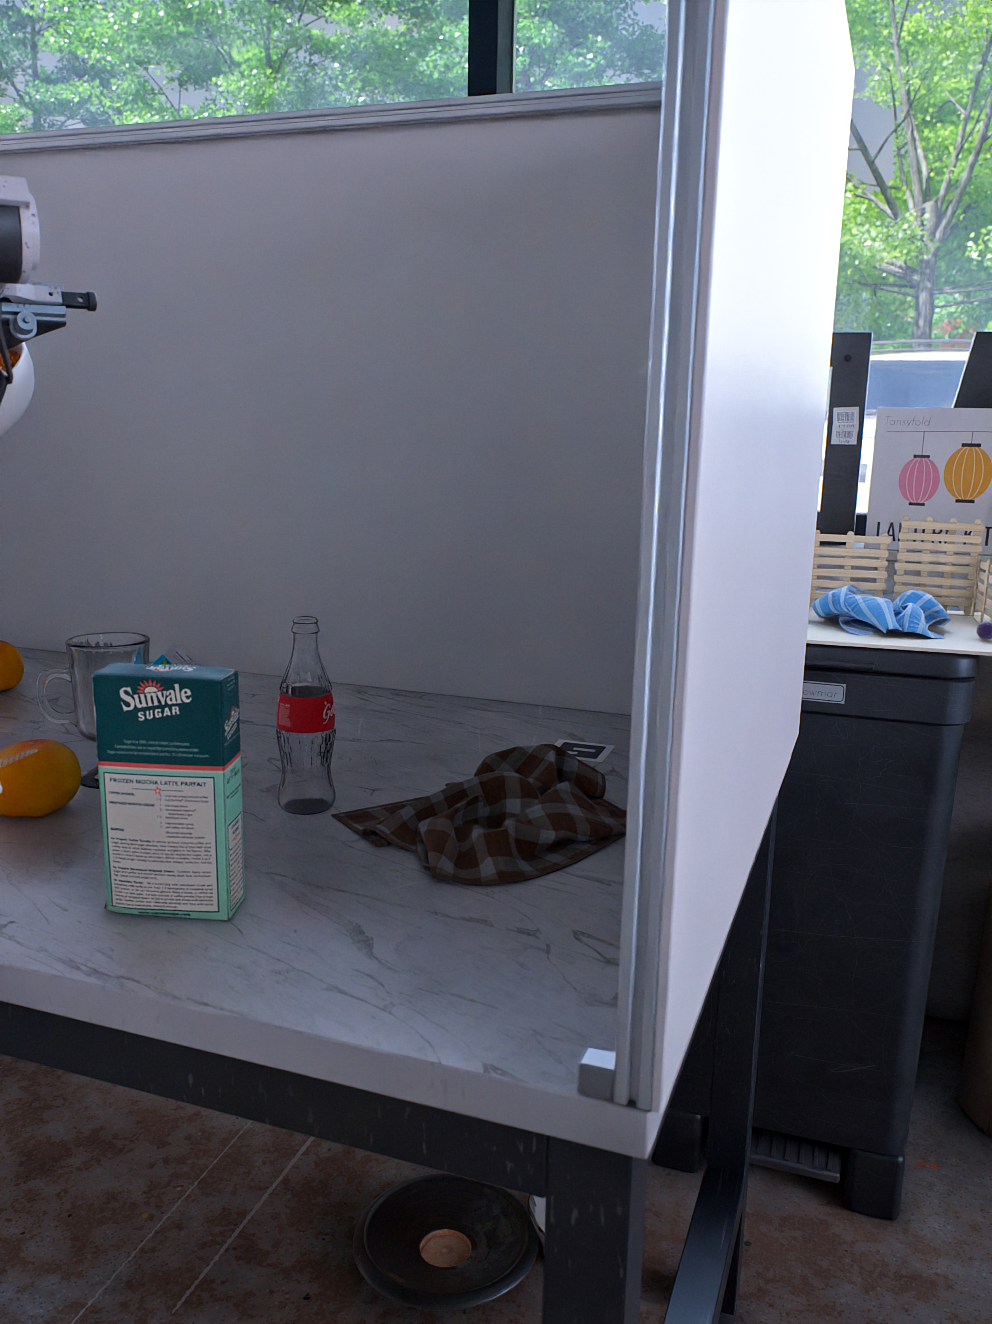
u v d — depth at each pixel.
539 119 1.235
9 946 0.731
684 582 0.509
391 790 1.051
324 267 1.358
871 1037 1.531
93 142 1.412
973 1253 1.530
